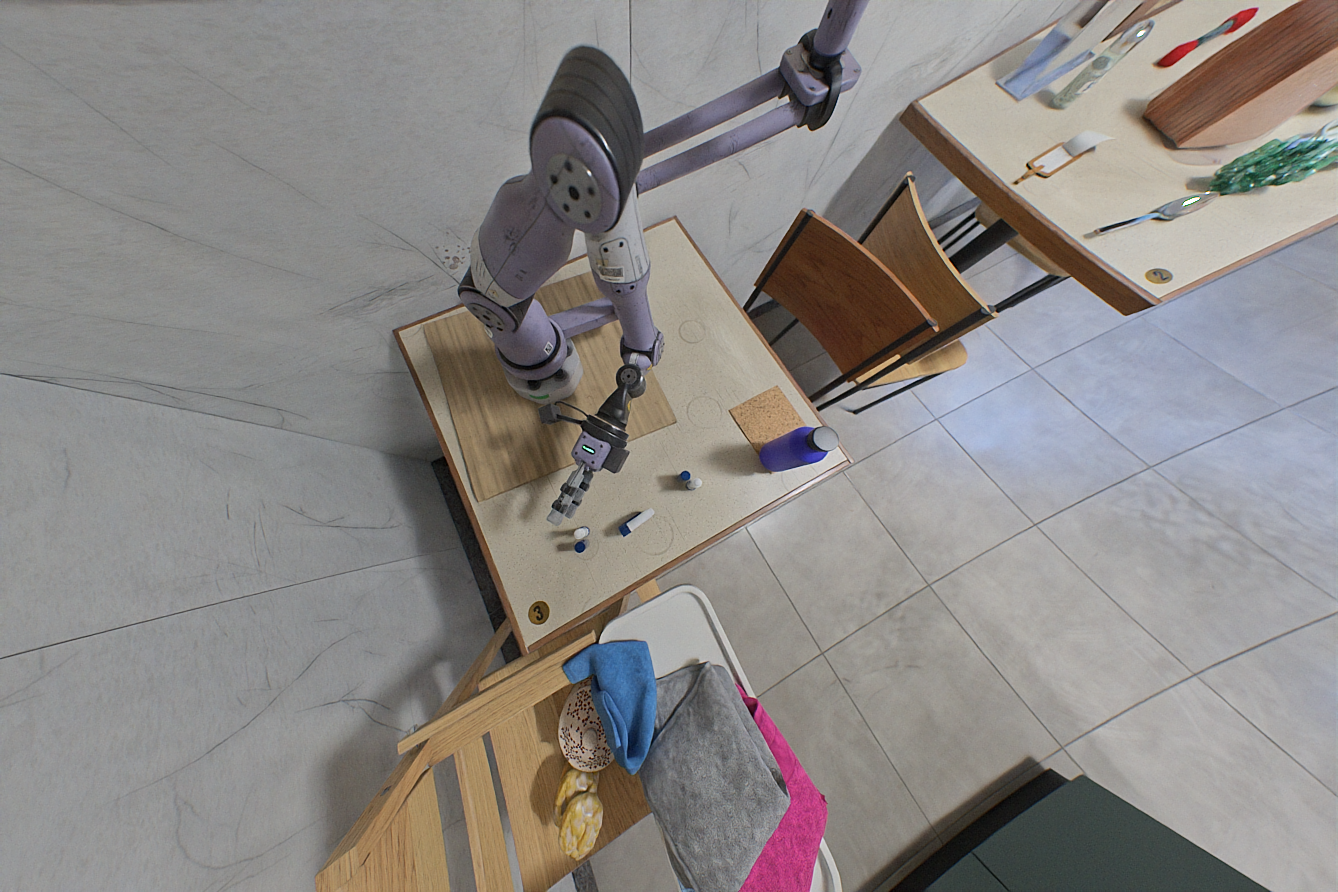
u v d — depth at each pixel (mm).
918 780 1058
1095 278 656
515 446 530
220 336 503
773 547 1221
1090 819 928
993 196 710
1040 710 1114
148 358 496
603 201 182
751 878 364
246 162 369
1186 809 1074
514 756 590
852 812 1034
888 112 766
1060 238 666
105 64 309
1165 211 670
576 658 460
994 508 1273
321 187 404
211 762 435
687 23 438
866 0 254
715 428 556
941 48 699
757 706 417
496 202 229
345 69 344
